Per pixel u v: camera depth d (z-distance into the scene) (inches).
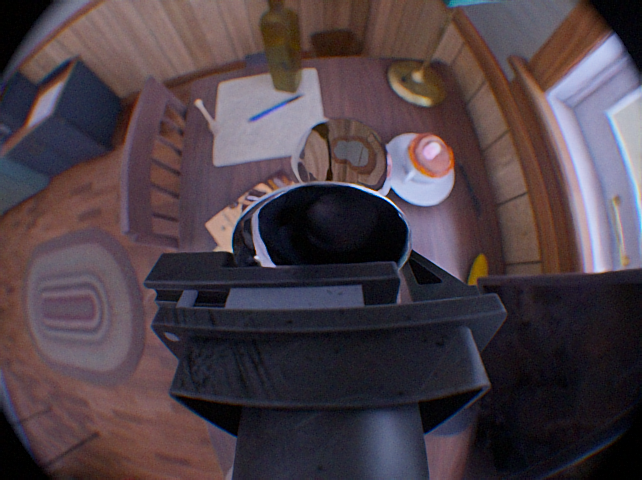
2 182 31.46
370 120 19.51
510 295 10.65
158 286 3.04
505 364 10.49
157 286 3.04
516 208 16.94
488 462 9.61
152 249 47.55
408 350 2.25
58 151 38.73
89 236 47.67
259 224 3.48
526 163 14.41
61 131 33.22
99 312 45.28
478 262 16.94
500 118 16.54
